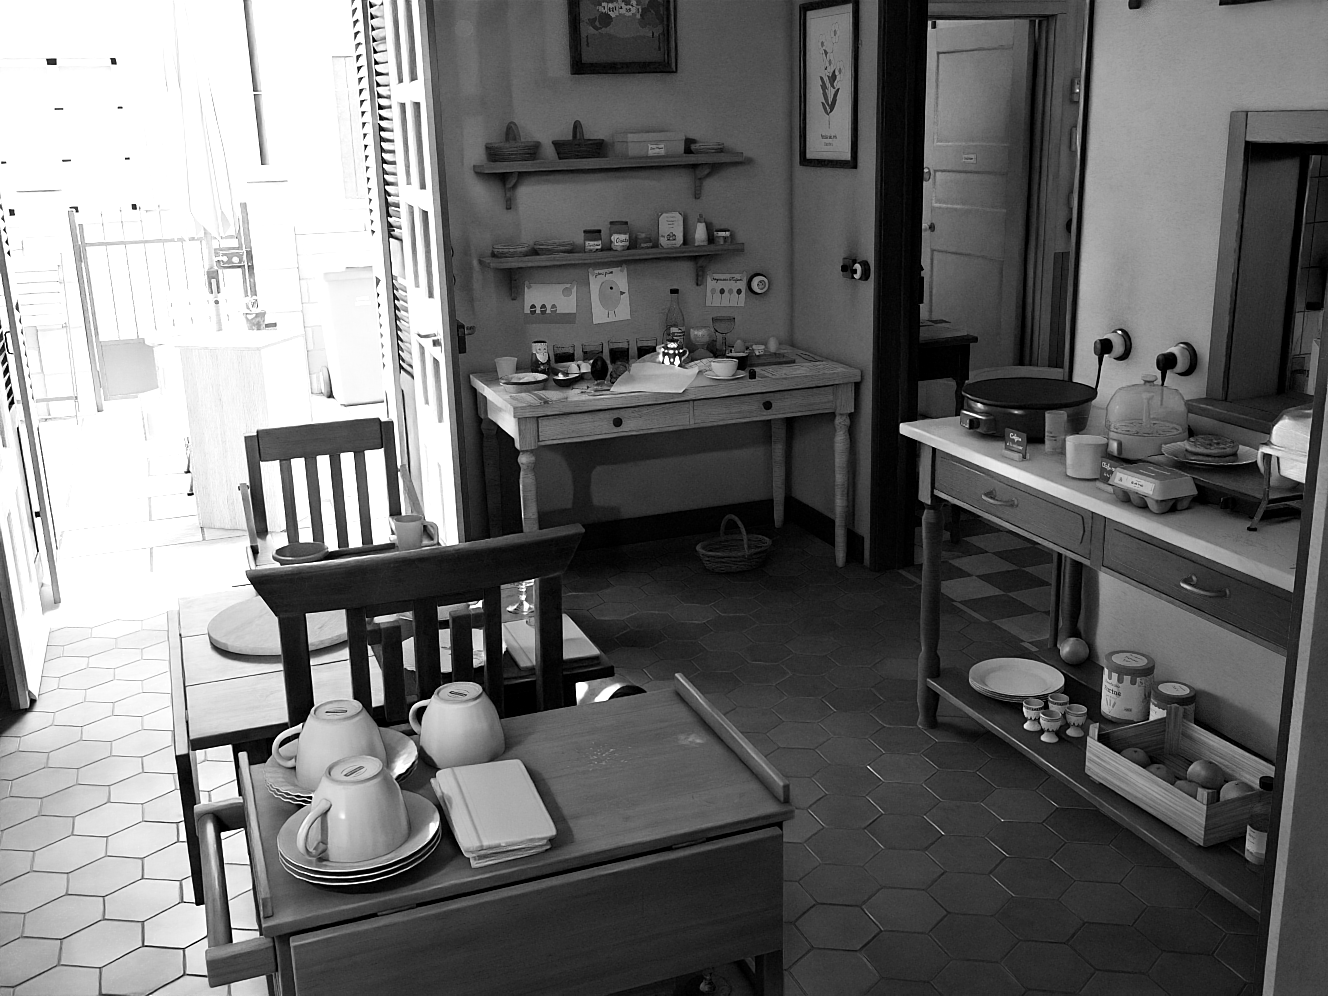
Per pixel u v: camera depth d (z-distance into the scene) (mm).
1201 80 3174
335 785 1558
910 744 3638
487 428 4972
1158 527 2647
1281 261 3173
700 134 5068
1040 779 3433
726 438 5422
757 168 5182
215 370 5541
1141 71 3358
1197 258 3254
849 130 4758
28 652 4159
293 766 1786
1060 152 6280
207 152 6050
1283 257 3172
